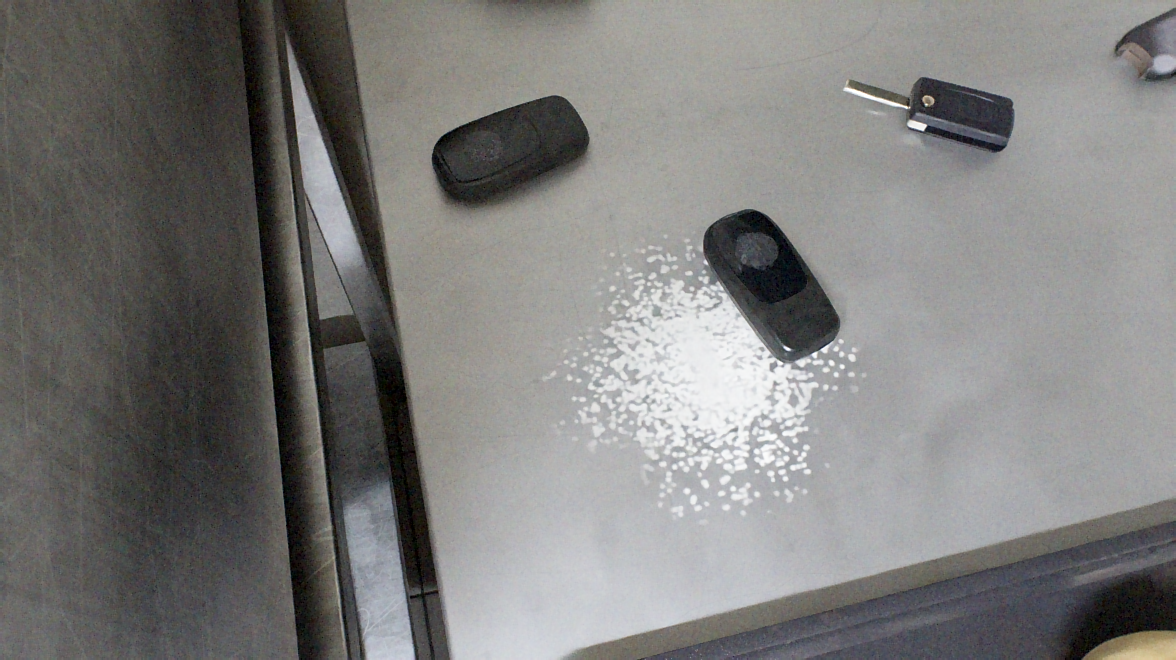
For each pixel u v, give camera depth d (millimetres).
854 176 430
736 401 372
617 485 354
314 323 467
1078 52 475
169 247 288
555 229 408
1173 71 459
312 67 779
